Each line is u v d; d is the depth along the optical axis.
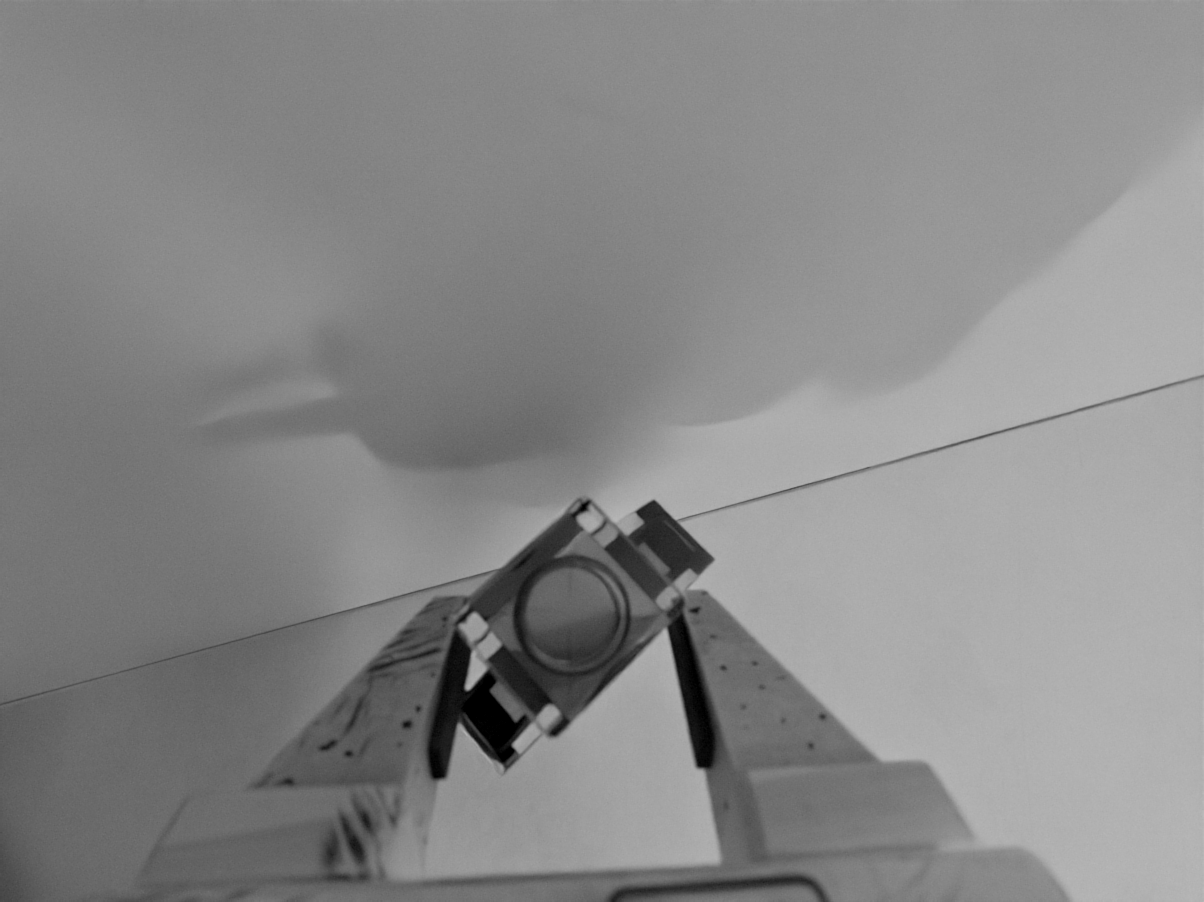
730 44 0.057
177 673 0.267
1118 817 0.240
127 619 0.189
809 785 0.067
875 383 0.167
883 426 0.218
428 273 0.075
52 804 0.252
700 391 0.138
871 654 0.262
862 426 0.209
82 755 0.258
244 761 0.255
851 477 0.287
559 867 0.240
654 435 0.158
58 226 0.055
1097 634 0.262
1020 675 0.258
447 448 0.129
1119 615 0.264
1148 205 0.110
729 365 0.128
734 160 0.071
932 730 0.252
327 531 0.160
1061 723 0.251
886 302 0.119
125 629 0.200
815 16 0.056
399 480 0.139
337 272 0.071
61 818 0.250
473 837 0.244
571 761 0.252
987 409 0.238
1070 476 0.284
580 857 0.241
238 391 0.088
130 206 0.056
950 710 0.254
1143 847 0.236
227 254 0.064
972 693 0.256
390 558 0.206
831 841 0.062
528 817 0.246
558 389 0.117
